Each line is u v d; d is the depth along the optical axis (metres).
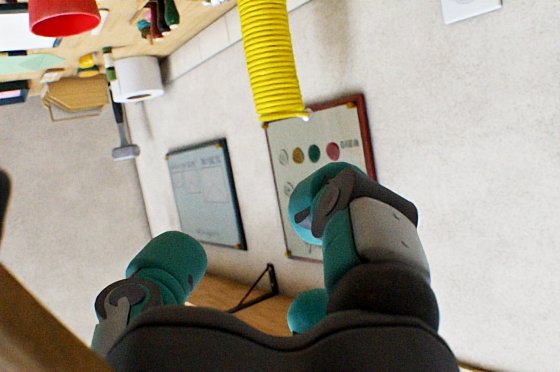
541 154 0.511
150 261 0.155
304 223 0.143
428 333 0.078
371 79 0.697
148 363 0.071
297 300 0.182
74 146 1.557
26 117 1.444
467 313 0.656
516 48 0.502
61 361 0.052
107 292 0.141
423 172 0.662
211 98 1.116
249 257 1.156
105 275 1.643
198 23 1.000
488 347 0.637
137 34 0.983
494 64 0.530
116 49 1.065
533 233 0.543
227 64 1.020
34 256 1.475
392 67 0.658
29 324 0.050
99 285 1.629
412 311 0.082
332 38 0.740
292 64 0.666
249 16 0.643
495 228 0.587
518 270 0.572
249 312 0.988
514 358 0.604
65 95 1.216
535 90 0.497
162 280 0.150
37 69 1.061
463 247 0.636
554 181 0.506
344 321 0.079
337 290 0.093
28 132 1.451
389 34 0.646
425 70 0.614
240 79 0.991
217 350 0.073
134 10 0.823
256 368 0.074
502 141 0.549
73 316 1.565
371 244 0.094
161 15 0.713
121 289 0.141
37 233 1.481
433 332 0.081
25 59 0.950
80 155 1.573
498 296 0.606
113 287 0.143
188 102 1.225
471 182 0.601
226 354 0.073
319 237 0.119
